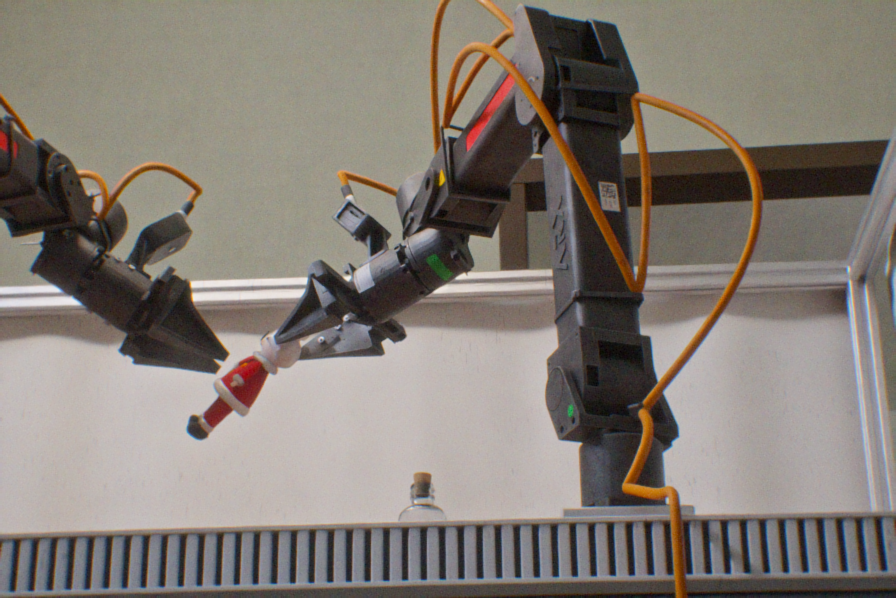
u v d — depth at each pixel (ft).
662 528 4.026
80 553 4.077
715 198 11.164
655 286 7.750
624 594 4.136
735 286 4.351
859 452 7.572
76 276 5.825
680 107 4.712
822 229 17.888
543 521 4.042
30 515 7.638
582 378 4.408
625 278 4.568
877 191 7.102
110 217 6.019
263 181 11.115
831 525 4.008
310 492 7.656
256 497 7.648
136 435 7.784
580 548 4.018
